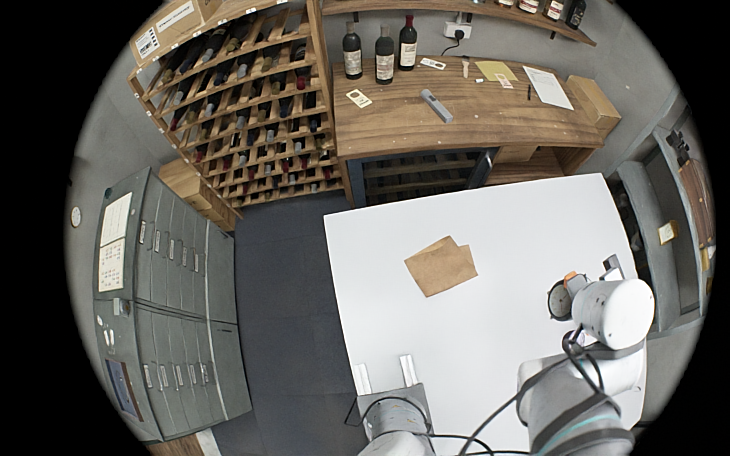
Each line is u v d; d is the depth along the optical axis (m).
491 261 0.854
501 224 0.897
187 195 1.299
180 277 1.054
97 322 0.583
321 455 1.309
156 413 0.537
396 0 0.737
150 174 0.855
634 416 0.595
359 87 1.076
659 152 0.891
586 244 0.879
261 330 1.587
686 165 0.550
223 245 1.556
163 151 1.321
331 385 1.492
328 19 0.899
